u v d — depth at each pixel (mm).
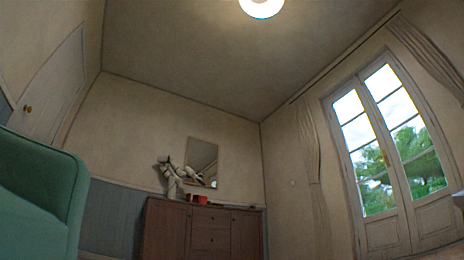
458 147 758
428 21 1028
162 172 2118
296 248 2000
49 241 168
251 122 3533
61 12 873
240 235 1924
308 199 2123
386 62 1623
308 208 2076
